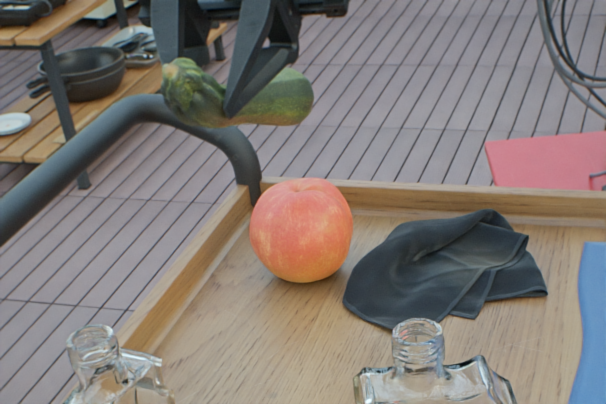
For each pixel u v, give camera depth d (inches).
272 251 28.76
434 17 163.76
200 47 25.26
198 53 24.74
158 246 108.13
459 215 32.62
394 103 135.09
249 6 22.98
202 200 116.36
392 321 27.95
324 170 119.74
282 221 28.32
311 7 24.31
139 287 101.32
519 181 44.65
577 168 45.13
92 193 120.92
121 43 150.03
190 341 28.26
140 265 105.06
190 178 121.98
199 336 28.43
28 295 102.19
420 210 32.97
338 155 122.89
